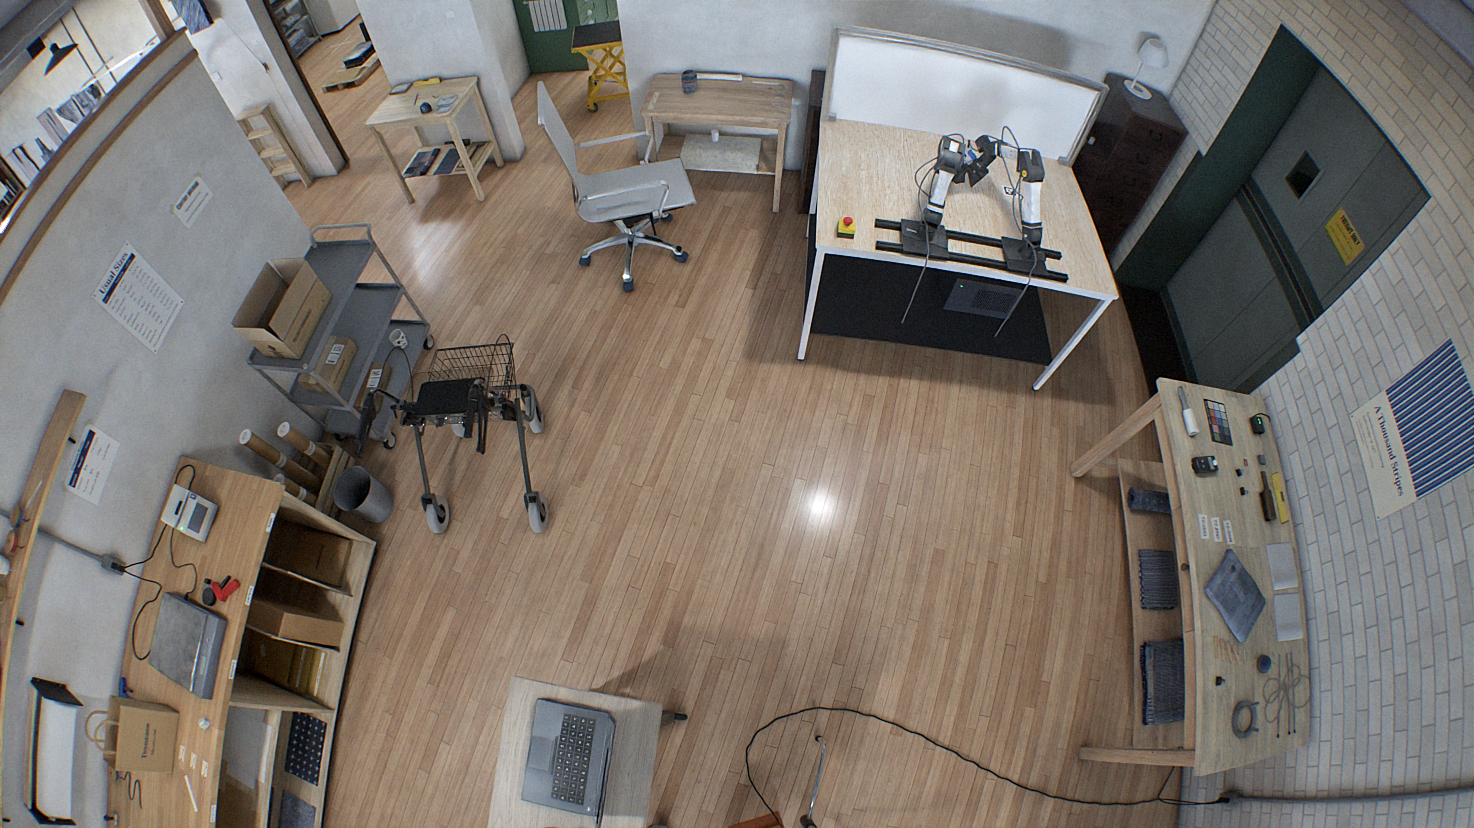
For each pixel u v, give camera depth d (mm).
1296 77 1596
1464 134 572
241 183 1951
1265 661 1370
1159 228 2849
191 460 1815
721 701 2294
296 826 1805
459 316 3246
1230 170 2287
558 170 3844
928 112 2540
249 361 2092
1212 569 1593
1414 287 993
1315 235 1793
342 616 2322
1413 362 1026
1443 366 872
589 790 1373
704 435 2869
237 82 3020
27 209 860
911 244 2213
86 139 1037
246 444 2132
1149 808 1896
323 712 2021
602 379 3024
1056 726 2158
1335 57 1135
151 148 1374
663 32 2917
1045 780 2043
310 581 2056
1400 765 720
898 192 2414
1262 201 2181
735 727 2241
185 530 1549
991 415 2902
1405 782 662
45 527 1079
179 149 1526
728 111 2948
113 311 1378
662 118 3017
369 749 2127
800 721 2247
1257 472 1757
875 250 2243
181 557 1619
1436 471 894
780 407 2936
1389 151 1161
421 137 3661
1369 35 885
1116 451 2789
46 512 1089
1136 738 1919
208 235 1828
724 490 2737
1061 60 2588
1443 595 772
